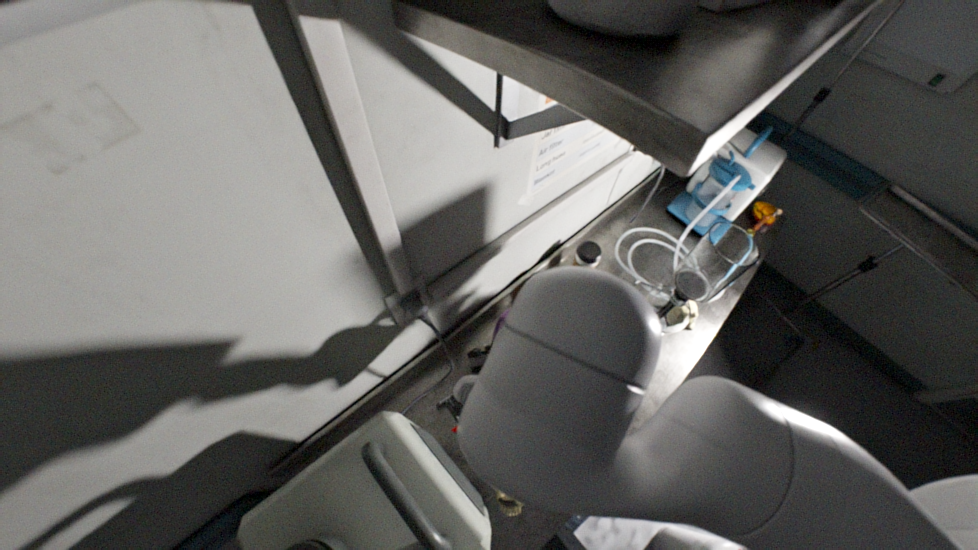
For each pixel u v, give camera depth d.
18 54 0.103
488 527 0.357
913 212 0.926
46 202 0.140
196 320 0.261
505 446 0.110
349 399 0.609
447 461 0.468
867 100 1.079
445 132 0.326
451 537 0.336
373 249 0.376
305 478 0.367
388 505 0.354
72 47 0.114
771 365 1.586
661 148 0.125
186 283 0.233
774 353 1.623
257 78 0.179
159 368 0.262
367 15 0.196
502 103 0.341
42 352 0.180
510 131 0.375
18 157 0.122
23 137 0.120
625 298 0.114
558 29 0.160
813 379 1.538
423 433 0.471
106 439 0.263
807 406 1.462
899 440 1.350
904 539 0.091
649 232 0.945
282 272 0.301
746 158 0.803
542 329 0.118
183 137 0.171
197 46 0.147
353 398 0.619
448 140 0.337
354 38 0.201
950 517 0.135
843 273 1.500
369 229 0.349
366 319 0.465
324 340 0.426
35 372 0.184
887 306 1.396
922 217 0.914
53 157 0.132
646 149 0.130
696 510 0.102
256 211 0.240
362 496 0.357
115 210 0.167
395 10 0.199
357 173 0.268
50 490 0.247
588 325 0.111
